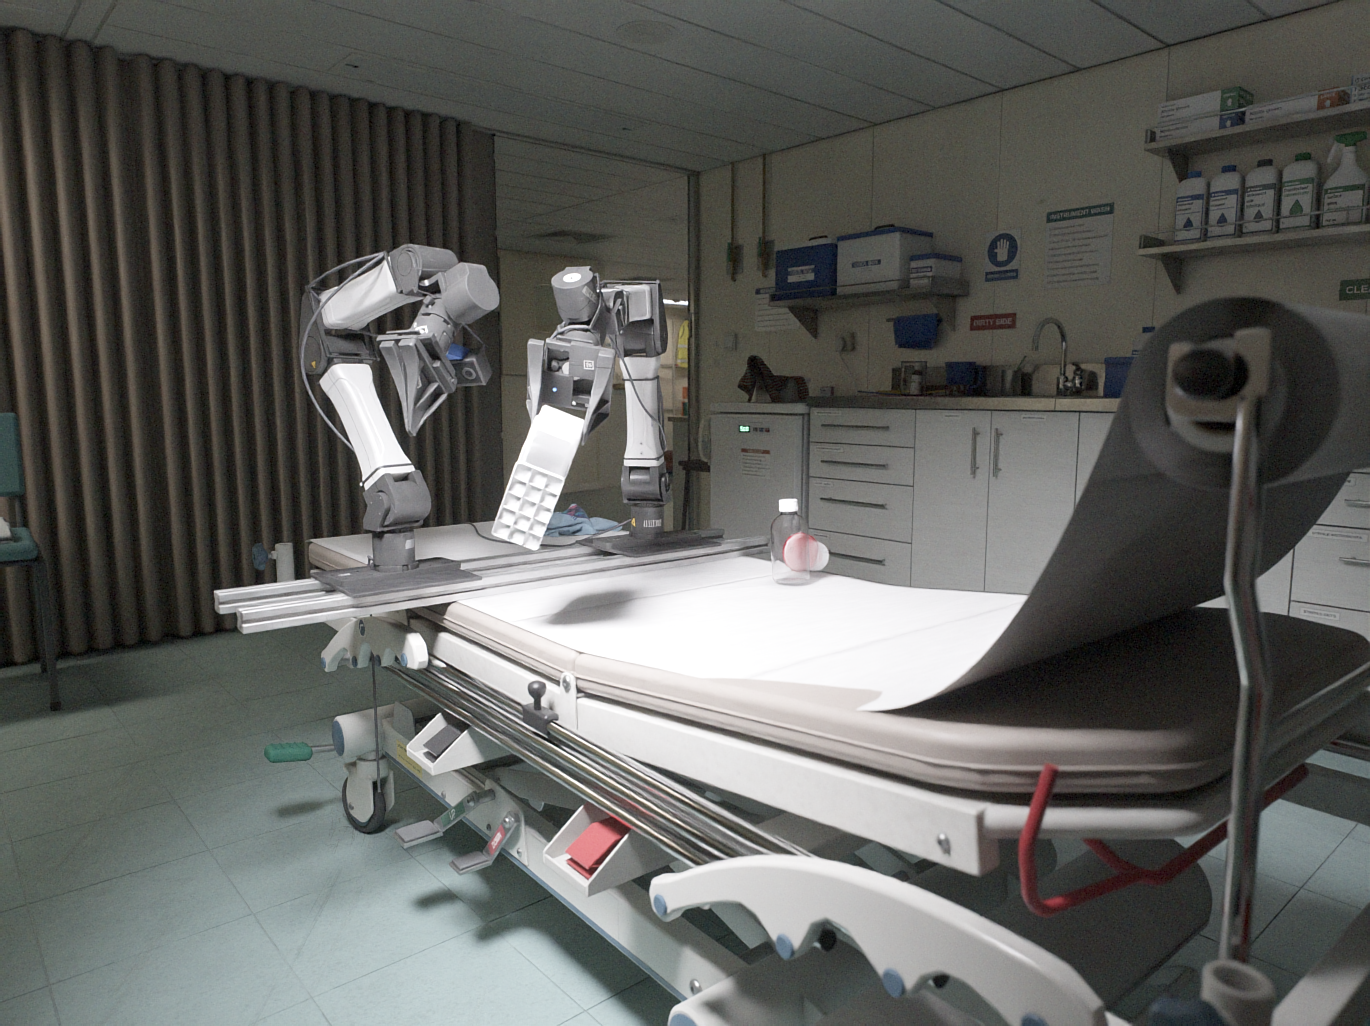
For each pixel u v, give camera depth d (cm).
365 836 186.6
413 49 305.5
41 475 301.4
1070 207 332.8
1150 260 313.5
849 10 274.5
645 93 351.6
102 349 308.1
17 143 291.1
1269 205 273.7
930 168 375.2
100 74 302.4
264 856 178.7
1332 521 233.6
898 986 66.8
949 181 369.1
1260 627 51.3
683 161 456.9
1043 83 336.4
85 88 297.6
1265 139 280.4
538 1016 133.0
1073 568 65.9
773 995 98.4
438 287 127.8
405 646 138.0
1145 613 87.3
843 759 81.0
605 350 119.4
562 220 616.3
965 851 68.0
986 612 117.8
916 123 378.3
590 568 153.0
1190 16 278.9
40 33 290.8
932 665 90.6
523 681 120.6
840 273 383.9
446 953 147.9
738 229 461.2
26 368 294.7
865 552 348.6
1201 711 69.5
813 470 364.8
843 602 134.8
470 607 135.0
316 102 347.3
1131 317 319.9
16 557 250.9
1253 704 52.1
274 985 140.0
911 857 139.6
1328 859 176.9
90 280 305.9
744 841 83.4
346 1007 134.9
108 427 311.5
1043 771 64.5
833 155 412.1
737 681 90.6
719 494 397.8
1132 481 64.2
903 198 386.2
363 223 362.2
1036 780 66.7
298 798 204.0
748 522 385.6
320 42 299.2
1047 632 72.3
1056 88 332.9
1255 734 52.2
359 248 364.2
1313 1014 62.8
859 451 346.6
